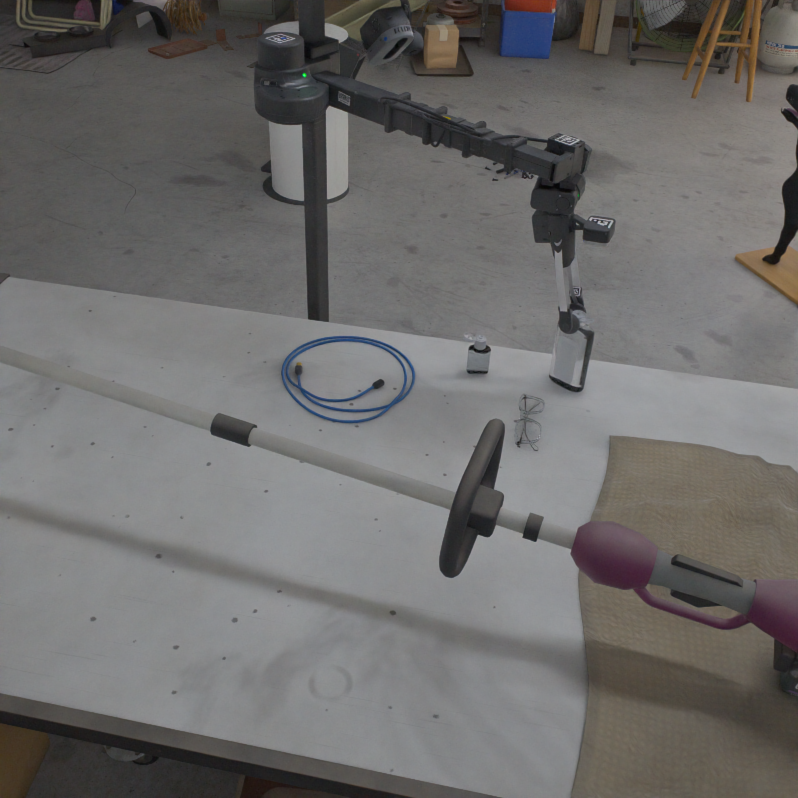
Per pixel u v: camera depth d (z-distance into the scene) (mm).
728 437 1657
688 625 1315
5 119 4673
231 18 6203
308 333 1873
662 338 3294
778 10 5523
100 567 1364
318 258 1975
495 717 1189
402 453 1591
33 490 1487
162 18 5639
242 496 1493
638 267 3698
